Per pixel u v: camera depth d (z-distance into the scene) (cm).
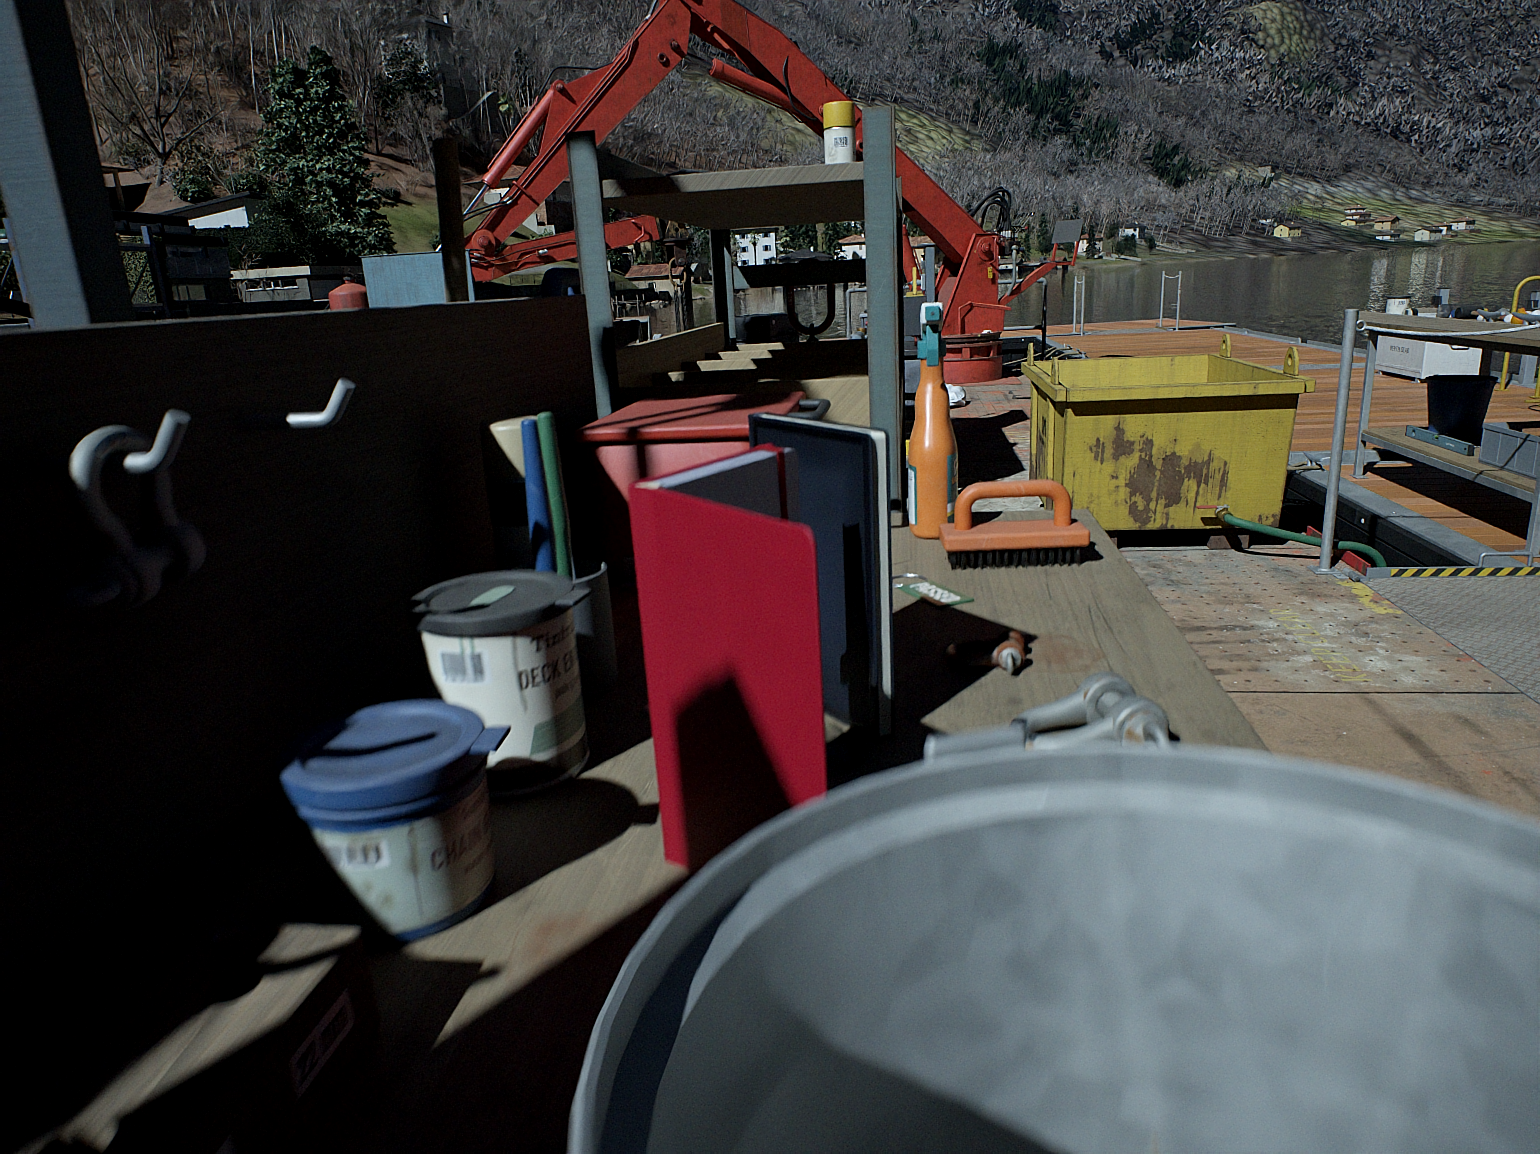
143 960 49.5
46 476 49.0
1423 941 23.2
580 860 56.0
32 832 48.0
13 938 46.9
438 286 655.6
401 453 83.1
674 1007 19.7
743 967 21.8
